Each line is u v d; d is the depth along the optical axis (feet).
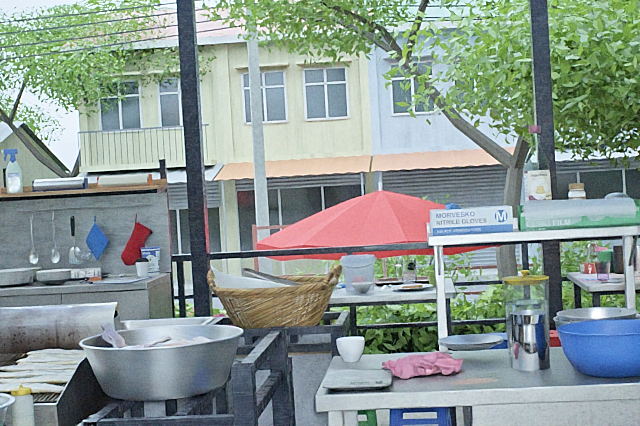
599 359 8.797
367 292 19.965
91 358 9.609
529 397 8.719
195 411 9.241
